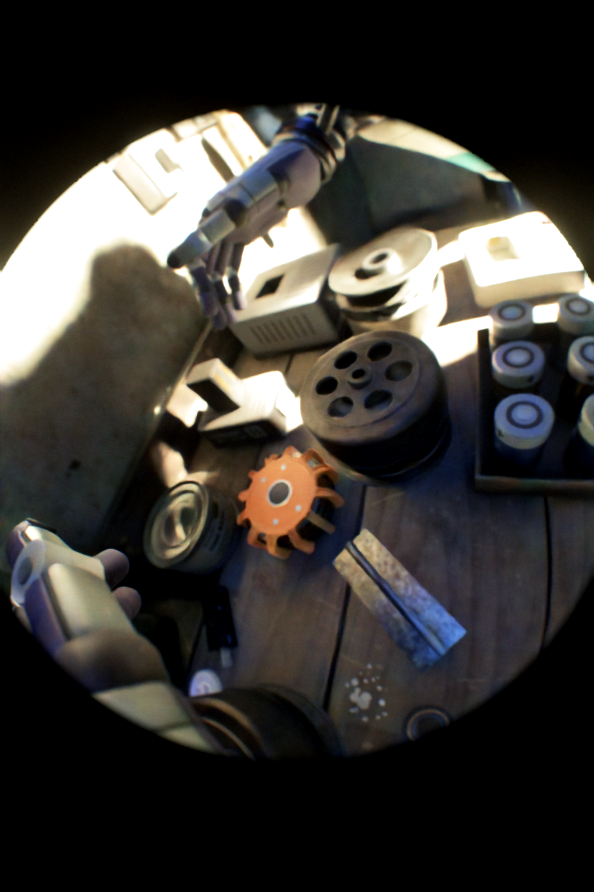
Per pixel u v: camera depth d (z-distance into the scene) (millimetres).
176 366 414
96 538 302
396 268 275
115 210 329
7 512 237
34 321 262
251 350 431
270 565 262
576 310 171
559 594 149
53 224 264
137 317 363
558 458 187
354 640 197
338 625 208
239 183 199
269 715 146
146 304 374
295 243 715
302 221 752
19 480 249
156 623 256
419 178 1203
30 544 61
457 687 151
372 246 312
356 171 1234
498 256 303
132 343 357
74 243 290
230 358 477
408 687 165
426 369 194
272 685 201
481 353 263
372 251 310
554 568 159
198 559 264
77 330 300
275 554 239
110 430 332
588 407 141
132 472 333
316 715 176
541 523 176
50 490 274
